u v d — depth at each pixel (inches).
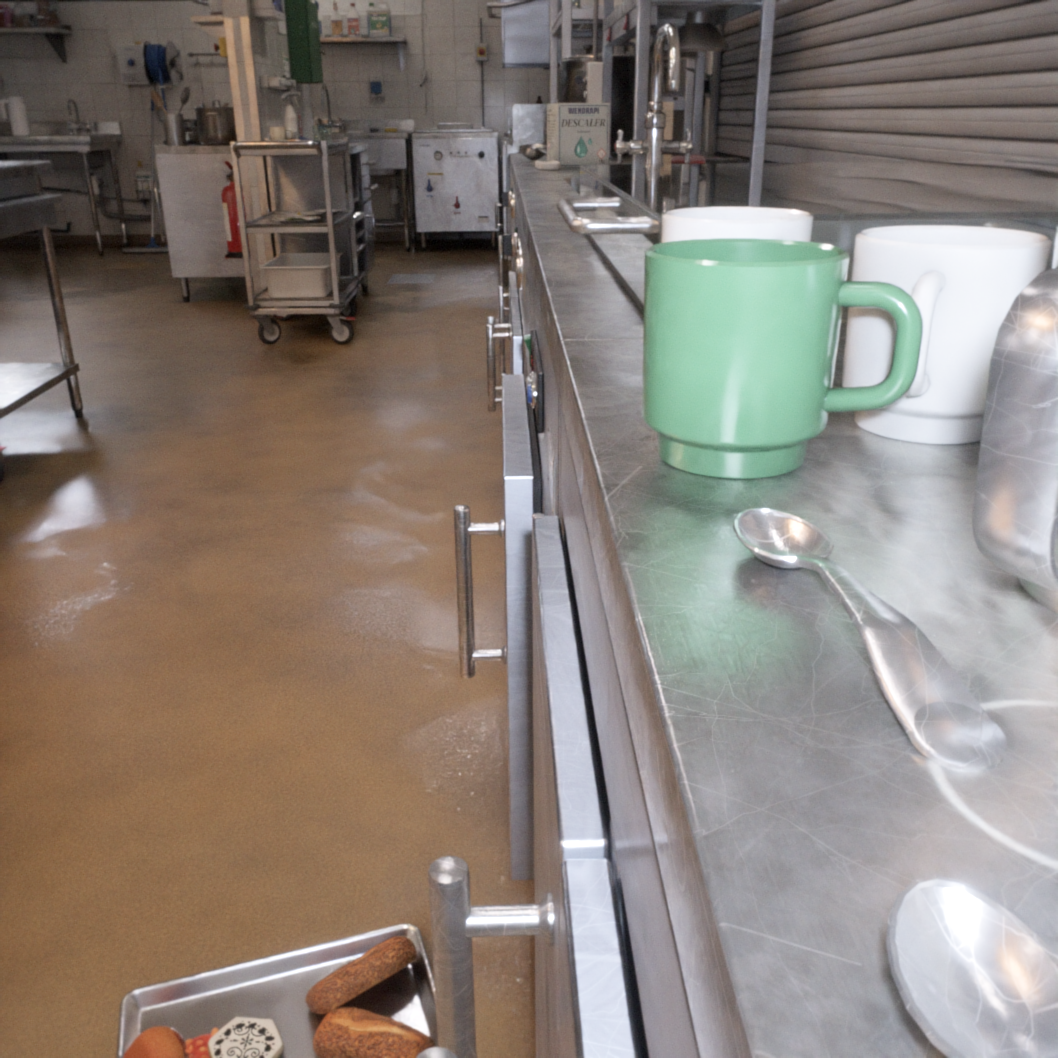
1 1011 49.17
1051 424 9.00
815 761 8.93
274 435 137.26
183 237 229.52
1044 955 6.45
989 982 6.58
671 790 9.10
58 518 109.53
